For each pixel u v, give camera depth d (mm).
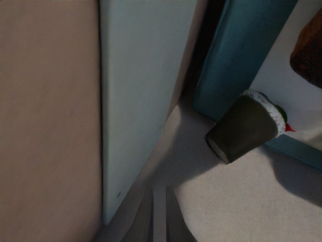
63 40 209
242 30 512
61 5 191
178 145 723
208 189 681
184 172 693
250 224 655
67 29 207
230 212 662
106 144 366
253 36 511
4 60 169
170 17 353
